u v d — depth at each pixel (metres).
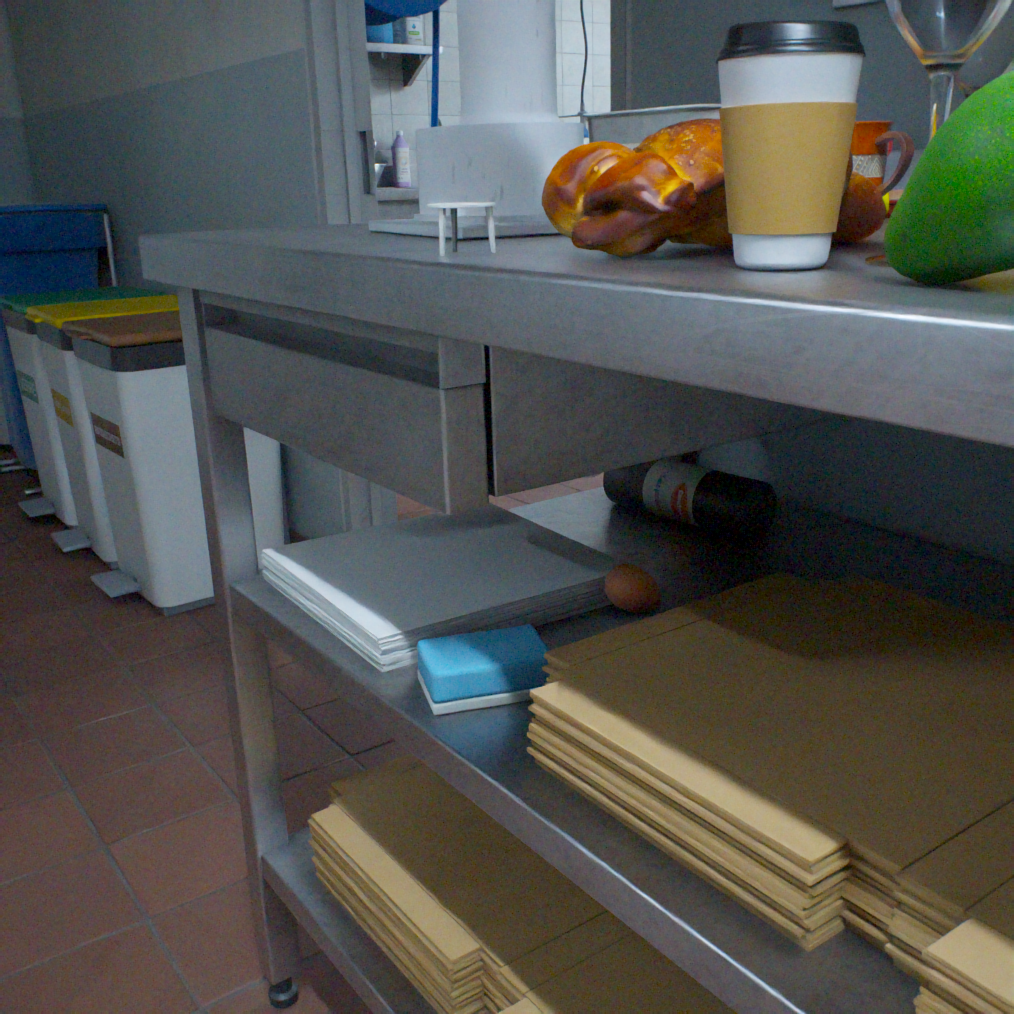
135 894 1.491
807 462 1.309
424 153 0.903
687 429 0.805
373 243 0.793
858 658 0.768
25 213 3.229
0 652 2.276
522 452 0.717
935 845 0.556
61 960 1.367
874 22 1.119
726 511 1.170
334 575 1.029
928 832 0.566
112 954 1.375
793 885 0.562
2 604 2.541
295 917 1.253
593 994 0.883
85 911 1.459
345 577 1.024
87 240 3.346
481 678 0.822
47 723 1.969
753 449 1.377
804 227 0.486
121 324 2.366
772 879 0.572
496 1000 0.922
